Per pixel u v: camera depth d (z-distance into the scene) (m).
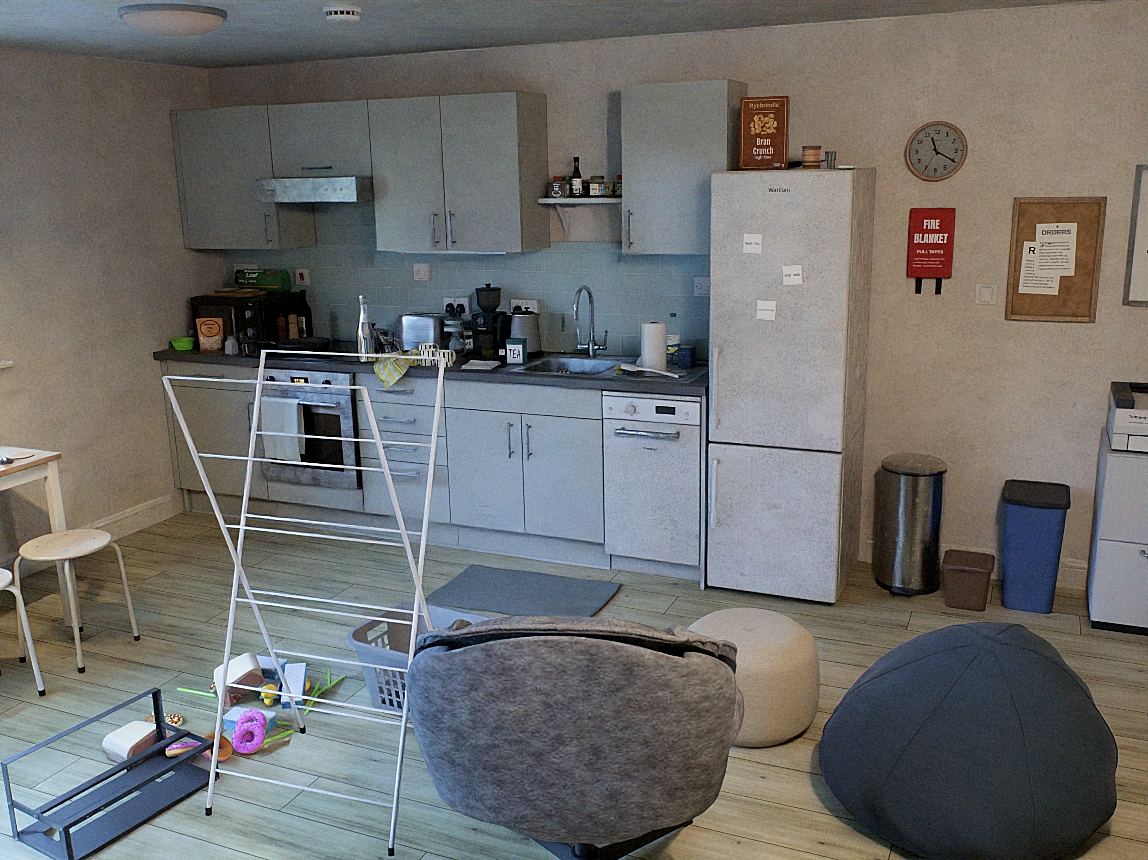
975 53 4.225
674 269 4.928
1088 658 3.881
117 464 5.392
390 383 4.963
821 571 4.305
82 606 4.563
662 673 2.153
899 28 4.317
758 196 4.068
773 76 4.561
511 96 4.729
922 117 4.357
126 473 5.450
